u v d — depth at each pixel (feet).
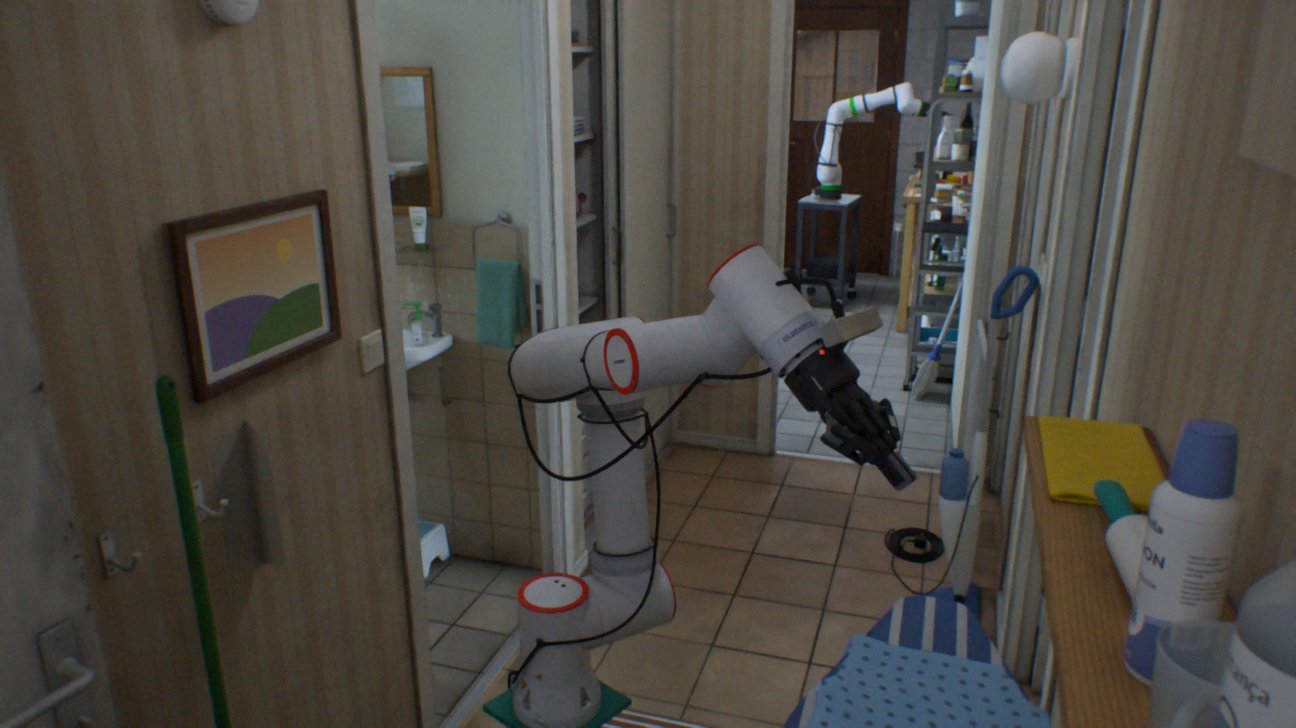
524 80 8.957
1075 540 3.006
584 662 5.109
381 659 7.081
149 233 4.674
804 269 26.203
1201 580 2.188
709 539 11.788
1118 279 4.999
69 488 4.373
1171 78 4.174
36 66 4.027
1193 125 3.691
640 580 5.169
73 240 4.274
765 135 12.872
